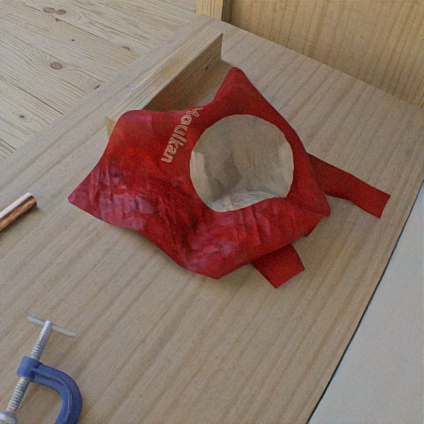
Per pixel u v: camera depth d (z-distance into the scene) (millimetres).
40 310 537
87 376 489
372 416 253
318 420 420
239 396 484
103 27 1272
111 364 500
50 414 458
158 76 739
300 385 495
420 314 287
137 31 1265
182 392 485
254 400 482
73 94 1077
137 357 508
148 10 1342
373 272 595
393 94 893
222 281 578
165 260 593
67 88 1090
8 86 1088
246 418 469
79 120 753
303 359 515
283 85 842
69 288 559
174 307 551
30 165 685
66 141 721
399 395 228
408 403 206
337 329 541
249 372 503
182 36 929
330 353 521
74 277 569
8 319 525
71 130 737
